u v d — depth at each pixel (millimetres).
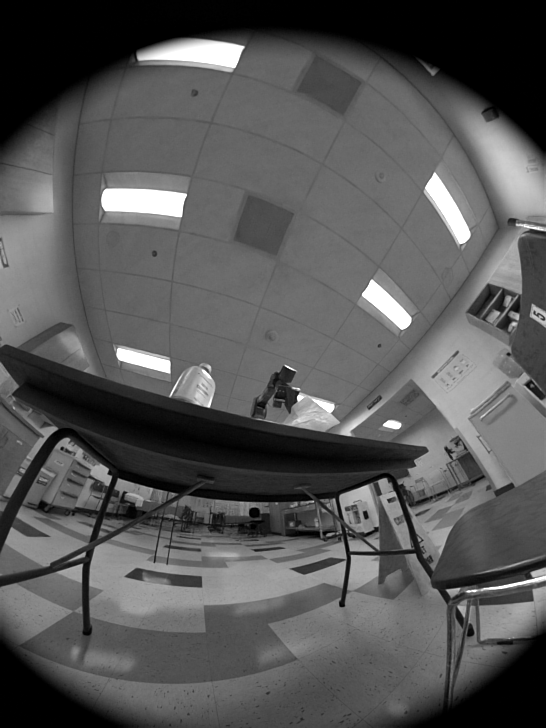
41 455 133
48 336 866
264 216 1114
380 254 1261
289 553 1685
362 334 2085
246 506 5958
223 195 877
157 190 736
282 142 496
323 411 418
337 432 3780
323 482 577
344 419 3664
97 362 2049
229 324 1956
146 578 552
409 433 4522
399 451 398
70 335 1152
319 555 1401
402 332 2040
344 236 1179
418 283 1422
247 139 466
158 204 821
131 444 198
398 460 472
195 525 6390
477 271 958
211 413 225
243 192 874
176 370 2445
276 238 1241
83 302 1328
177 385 278
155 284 1448
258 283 1598
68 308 1123
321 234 1190
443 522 956
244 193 881
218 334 2049
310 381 2763
